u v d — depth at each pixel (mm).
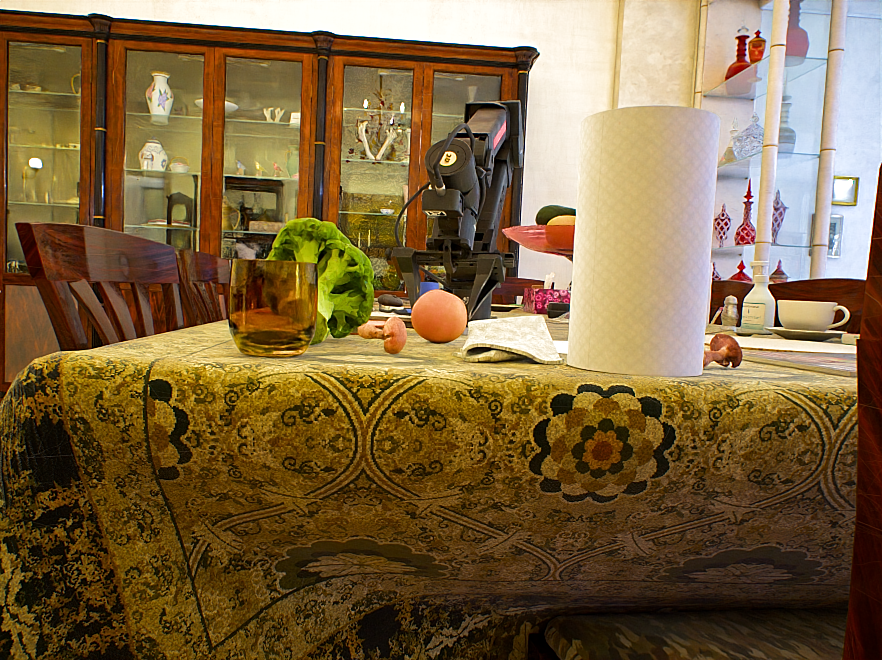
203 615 550
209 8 4409
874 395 313
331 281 770
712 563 629
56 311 976
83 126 3933
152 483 521
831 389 539
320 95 3983
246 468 509
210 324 921
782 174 4762
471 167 872
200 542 561
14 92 4091
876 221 295
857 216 4822
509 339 699
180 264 1795
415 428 503
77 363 489
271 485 521
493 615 755
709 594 702
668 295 587
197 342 697
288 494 529
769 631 744
